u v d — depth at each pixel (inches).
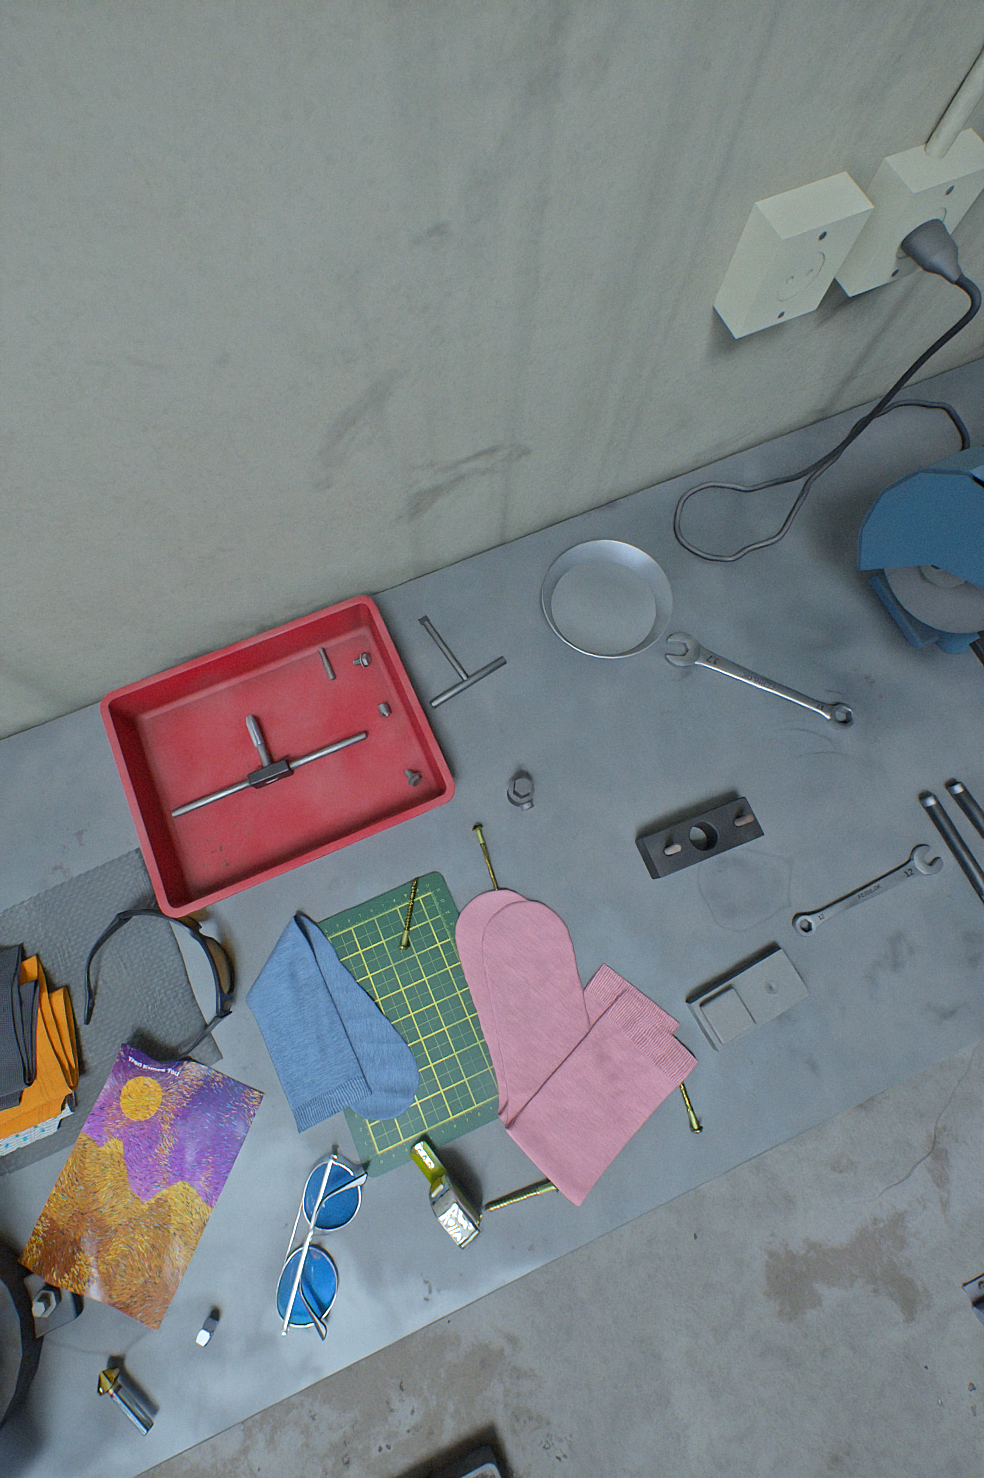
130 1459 21.15
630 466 29.80
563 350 21.58
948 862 26.06
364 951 25.13
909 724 27.56
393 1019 24.49
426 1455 48.39
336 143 13.63
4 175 11.95
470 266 17.44
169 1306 22.24
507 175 15.66
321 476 22.29
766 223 19.23
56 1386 21.67
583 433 26.11
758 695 27.92
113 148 12.23
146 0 10.71
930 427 31.47
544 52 13.67
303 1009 24.44
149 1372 21.76
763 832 25.22
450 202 15.69
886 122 18.68
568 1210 22.94
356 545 26.70
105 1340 21.99
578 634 28.17
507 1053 24.00
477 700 27.91
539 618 28.90
